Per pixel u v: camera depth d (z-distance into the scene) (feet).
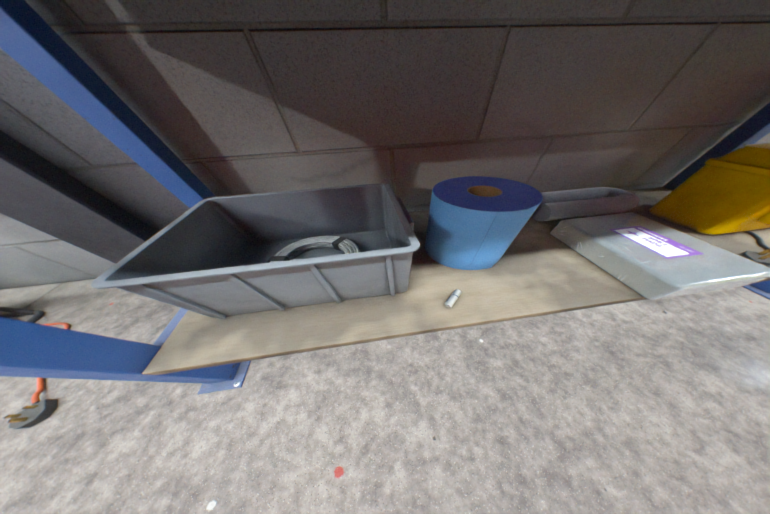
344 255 0.824
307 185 1.802
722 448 1.121
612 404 1.291
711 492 1.003
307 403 1.353
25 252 1.947
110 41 0.998
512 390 1.370
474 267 1.383
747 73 1.568
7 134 1.226
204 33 1.021
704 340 1.587
